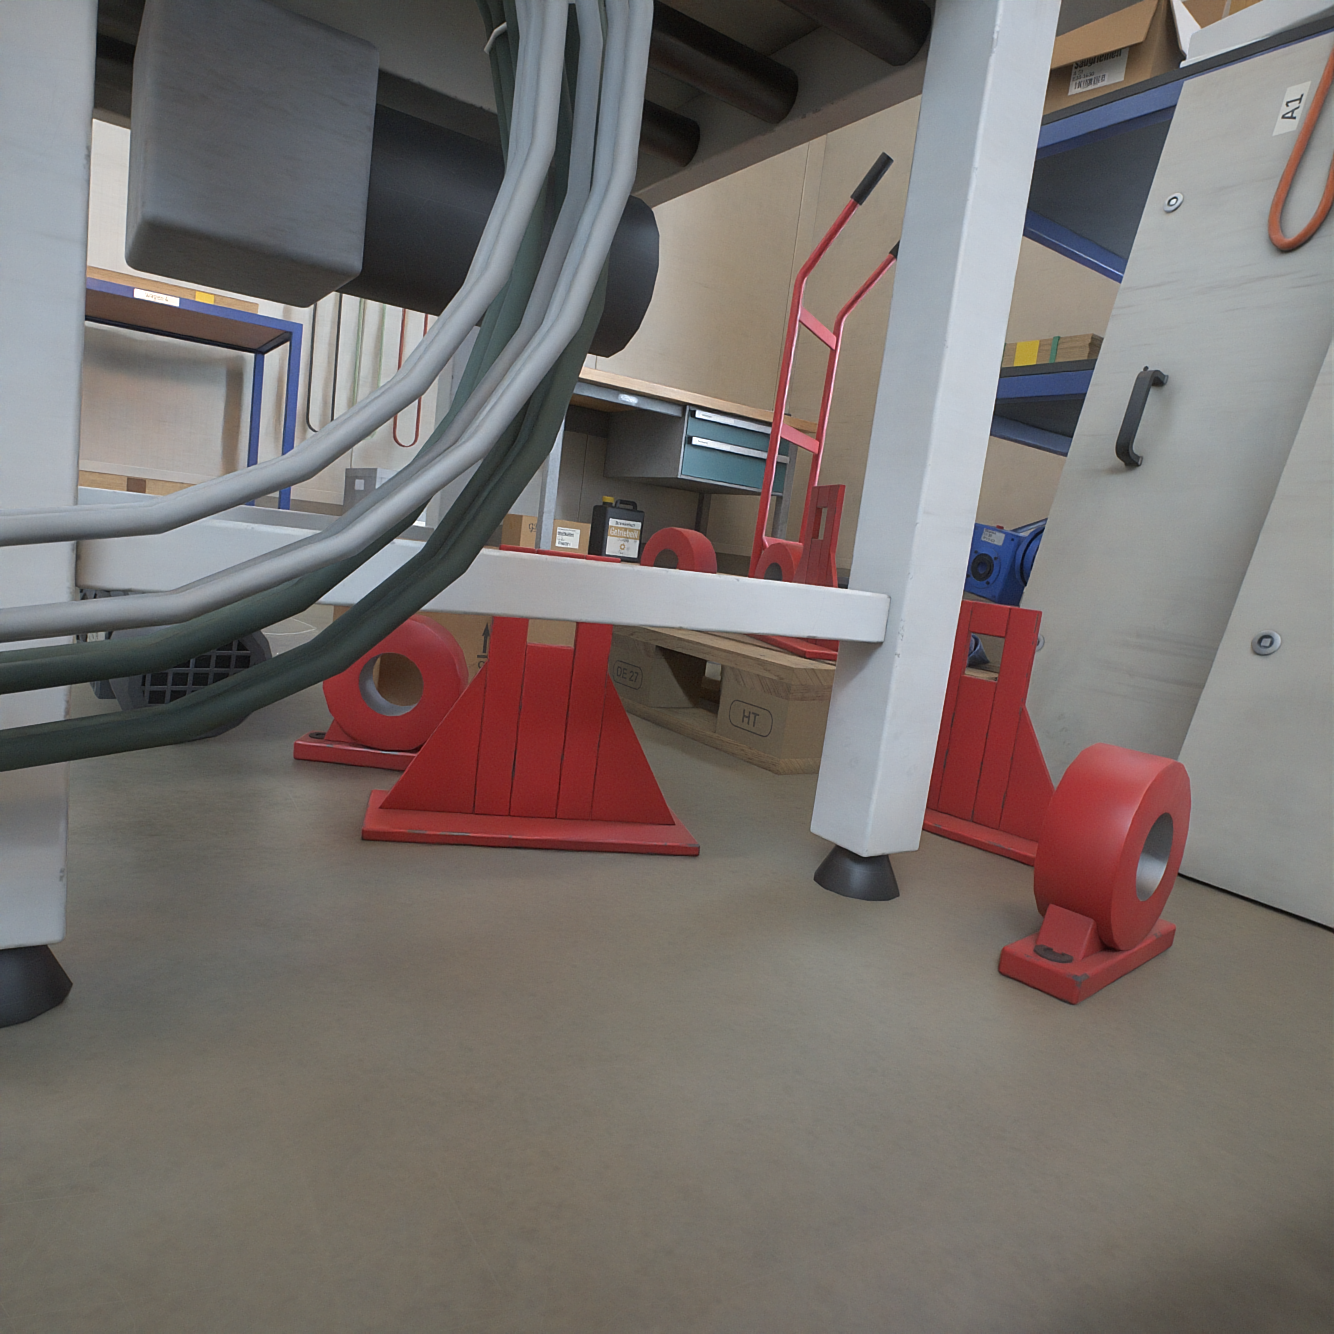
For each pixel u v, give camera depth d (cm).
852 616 74.2
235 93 71.1
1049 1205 42.6
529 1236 36.8
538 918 67.7
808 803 110.4
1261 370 121.3
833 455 435.0
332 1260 34.3
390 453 361.3
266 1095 43.4
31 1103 40.6
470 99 85.3
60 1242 33.4
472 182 84.0
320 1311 32.0
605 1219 38.2
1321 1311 37.9
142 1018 48.3
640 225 94.2
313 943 59.2
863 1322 34.5
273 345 307.0
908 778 79.4
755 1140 44.8
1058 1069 55.1
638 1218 38.5
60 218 40.9
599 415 398.9
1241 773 96.7
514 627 83.8
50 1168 36.9
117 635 95.5
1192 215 134.1
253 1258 33.9
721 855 87.2
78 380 42.5
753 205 427.3
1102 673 129.8
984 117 69.5
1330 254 117.5
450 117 88.8
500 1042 50.6
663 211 403.4
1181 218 135.4
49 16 39.2
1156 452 130.6
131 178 79.7
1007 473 355.7
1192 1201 44.1
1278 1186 46.1
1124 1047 58.9
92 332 301.2
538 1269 35.1
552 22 35.5
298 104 73.5
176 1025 48.1
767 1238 38.3
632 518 398.5
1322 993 71.7
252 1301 32.0
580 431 395.6
